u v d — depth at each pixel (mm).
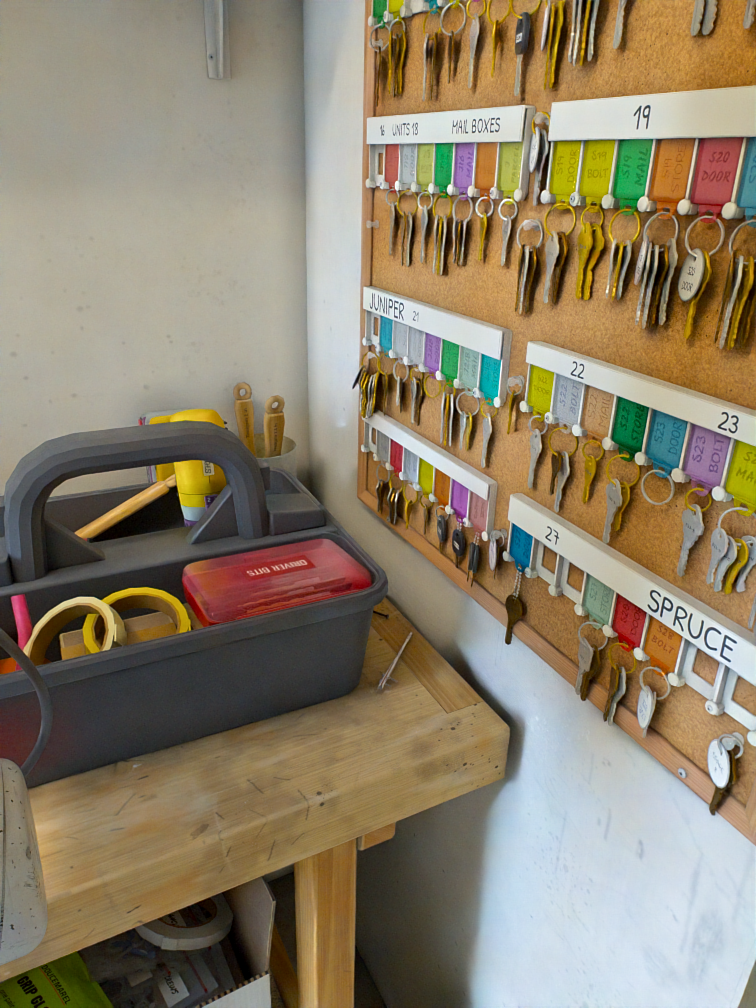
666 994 619
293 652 698
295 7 905
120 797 636
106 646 628
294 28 913
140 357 979
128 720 651
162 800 635
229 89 906
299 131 963
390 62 716
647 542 540
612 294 516
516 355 638
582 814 681
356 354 941
